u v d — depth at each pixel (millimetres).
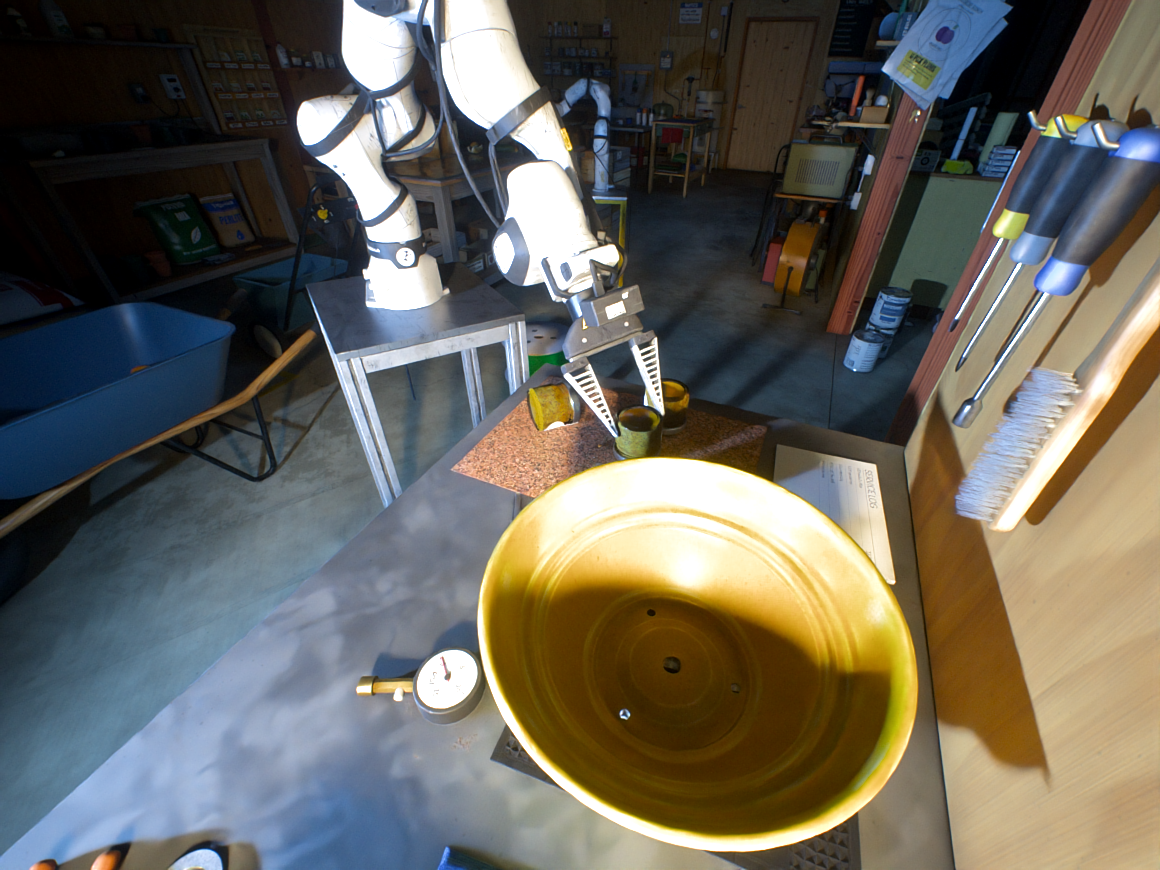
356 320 1023
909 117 2491
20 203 2912
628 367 2783
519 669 361
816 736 341
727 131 8425
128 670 1337
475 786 381
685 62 8106
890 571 551
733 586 489
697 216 5806
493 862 345
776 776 321
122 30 3115
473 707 423
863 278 2977
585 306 593
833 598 418
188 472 1984
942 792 386
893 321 2794
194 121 3640
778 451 723
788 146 4193
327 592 518
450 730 413
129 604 1498
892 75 2413
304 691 436
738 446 738
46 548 1661
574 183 730
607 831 361
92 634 1417
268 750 398
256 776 383
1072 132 368
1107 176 312
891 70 2404
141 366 1768
